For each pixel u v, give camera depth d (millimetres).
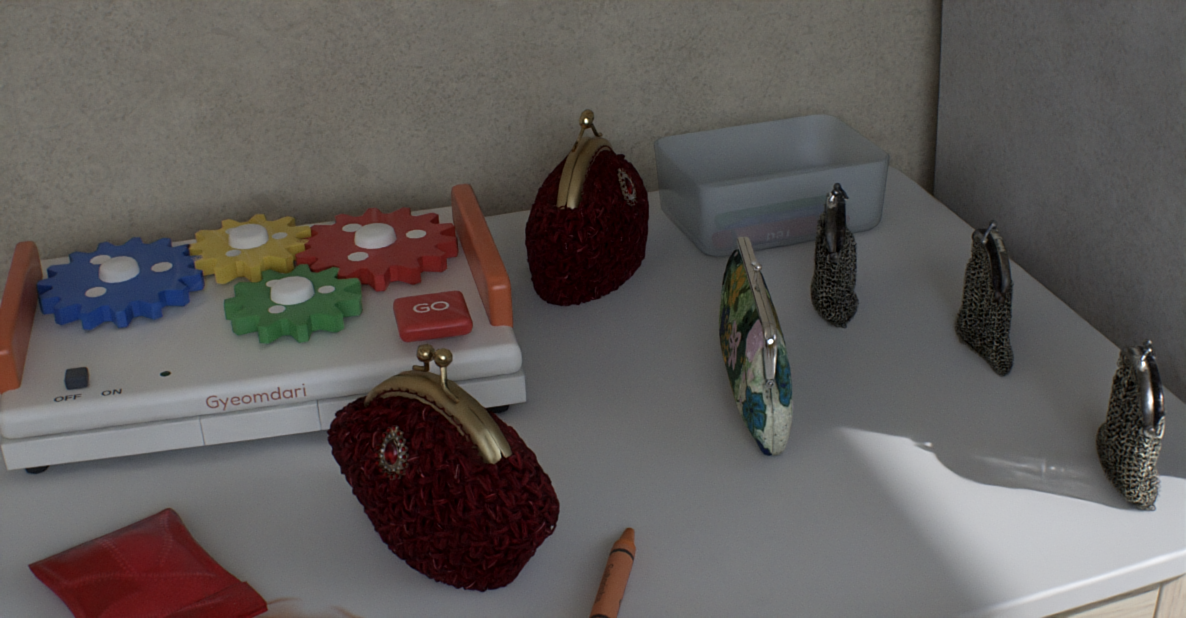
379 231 871
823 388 817
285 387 764
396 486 662
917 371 829
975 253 848
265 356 782
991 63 1006
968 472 740
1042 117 956
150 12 930
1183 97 806
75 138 948
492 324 804
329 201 1020
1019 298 901
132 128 957
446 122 1021
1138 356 705
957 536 693
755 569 679
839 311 879
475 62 1010
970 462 747
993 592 655
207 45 950
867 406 799
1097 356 835
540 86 1031
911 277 930
